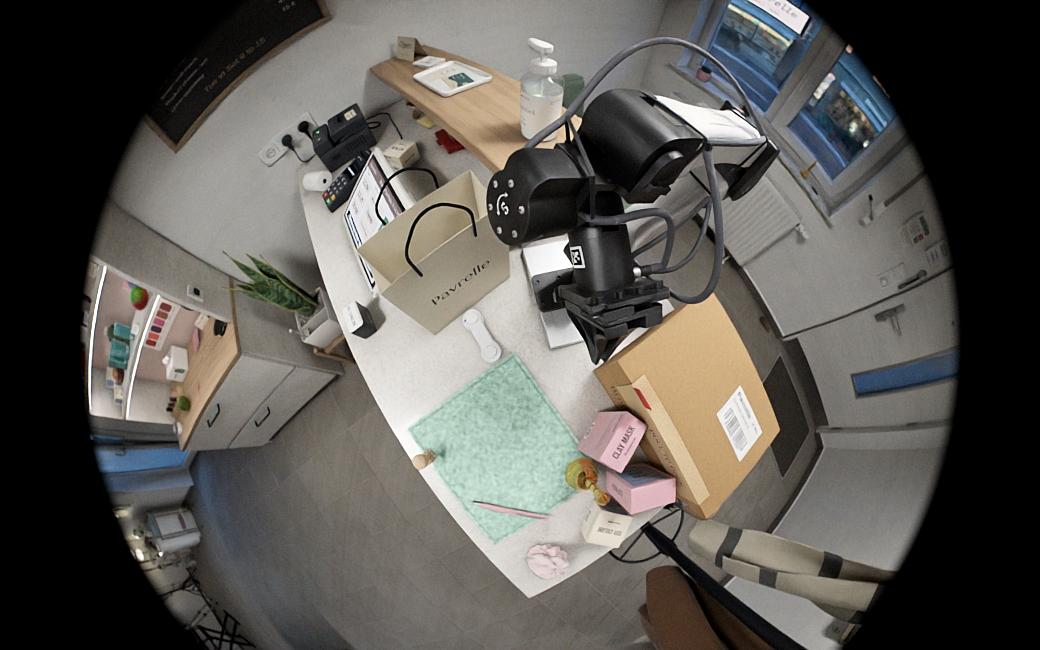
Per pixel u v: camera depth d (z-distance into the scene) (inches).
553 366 19.03
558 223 7.29
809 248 34.66
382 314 19.78
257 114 13.16
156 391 17.38
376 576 44.64
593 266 8.83
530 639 41.25
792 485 47.42
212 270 22.09
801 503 40.66
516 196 6.59
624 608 43.02
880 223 13.16
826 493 33.87
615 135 5.81
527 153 6.01
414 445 17.88
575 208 7.25
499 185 6.98
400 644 38.96
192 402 21.96
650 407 11.72
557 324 18.95
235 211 20.68
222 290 23.91
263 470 48.78
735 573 12.85
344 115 19.43
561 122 6.73
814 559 6.62
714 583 13.03
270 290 27.74
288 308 32.77
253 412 35.25
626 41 30.40
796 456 49.12
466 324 19.41
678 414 12.80
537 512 16.83
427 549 47.12
